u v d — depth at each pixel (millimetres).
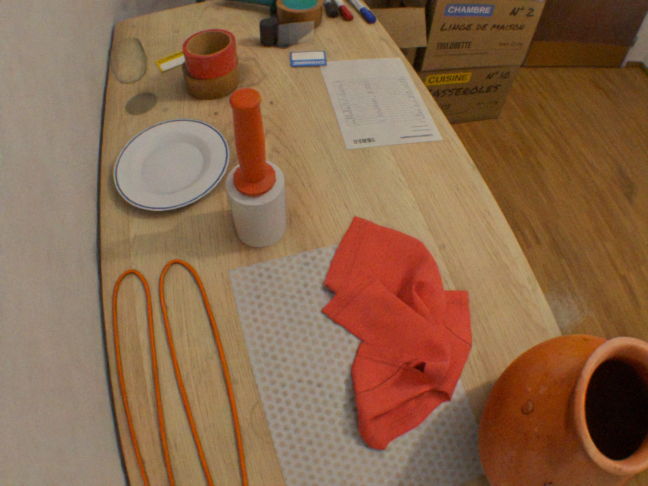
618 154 1849
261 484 452
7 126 363
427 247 625
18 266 352
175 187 660
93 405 444
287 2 872
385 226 641
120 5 1052
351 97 782
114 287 570
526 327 563
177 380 514
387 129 743
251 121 444
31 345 340
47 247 433
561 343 417
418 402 506
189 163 685
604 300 1432
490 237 638
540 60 2105
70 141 568
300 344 547
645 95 2174
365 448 479
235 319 560
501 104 1817
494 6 1326
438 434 488
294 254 613
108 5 896
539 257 1523
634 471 277
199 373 520
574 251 1541
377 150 717
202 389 510
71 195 544
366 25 919
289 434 486
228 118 746
